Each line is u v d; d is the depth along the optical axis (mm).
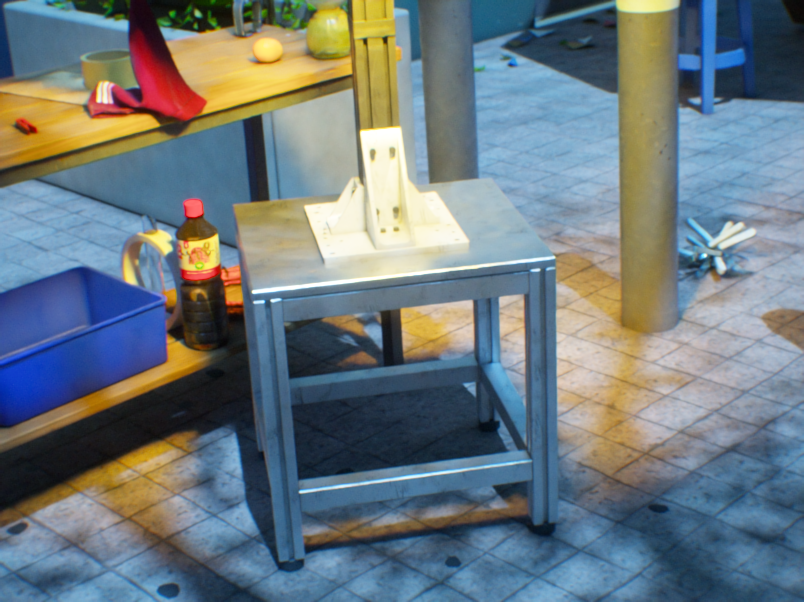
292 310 2016
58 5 3854
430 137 3205
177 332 2589
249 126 2865
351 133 3566
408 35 3625
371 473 2168
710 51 4402
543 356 2122
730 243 3196
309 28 2479
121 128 2168
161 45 2226
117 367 2388
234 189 3456
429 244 2104
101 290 2568
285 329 2596
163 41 2231
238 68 2466
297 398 2474
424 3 3078
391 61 2081
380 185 2141
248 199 3426
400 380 2497
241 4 2677
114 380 2391
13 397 2250
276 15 3891
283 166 3431
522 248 2097
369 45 2066
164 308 2433
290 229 2229
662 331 2934
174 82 2234
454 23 3079
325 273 2043
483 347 2500
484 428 2567
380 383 2492
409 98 3684
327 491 2136
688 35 4694
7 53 4245
